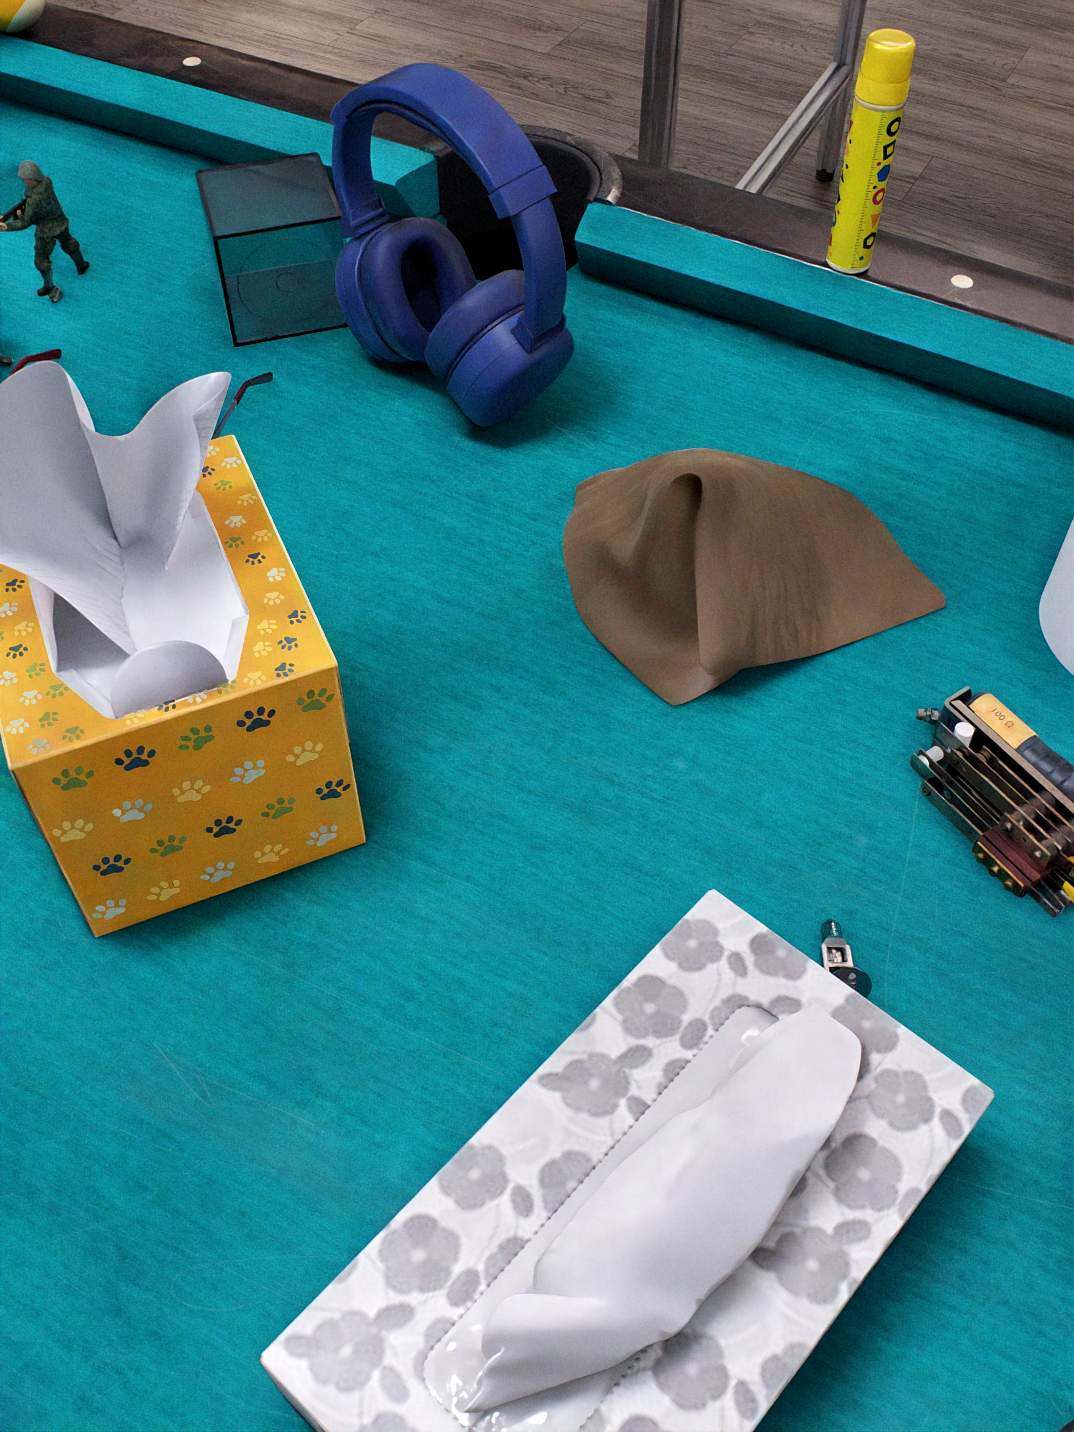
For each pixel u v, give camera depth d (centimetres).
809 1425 44.5
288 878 58.2
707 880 58.2
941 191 235.8
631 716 64.0
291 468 75.1
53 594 50.0
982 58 269.4
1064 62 269.1
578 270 87.6
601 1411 39.9
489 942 56.3
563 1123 45.8
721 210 85.0
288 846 57.1
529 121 250.5
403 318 75.2
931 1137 45.6
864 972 53.1
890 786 61.4
